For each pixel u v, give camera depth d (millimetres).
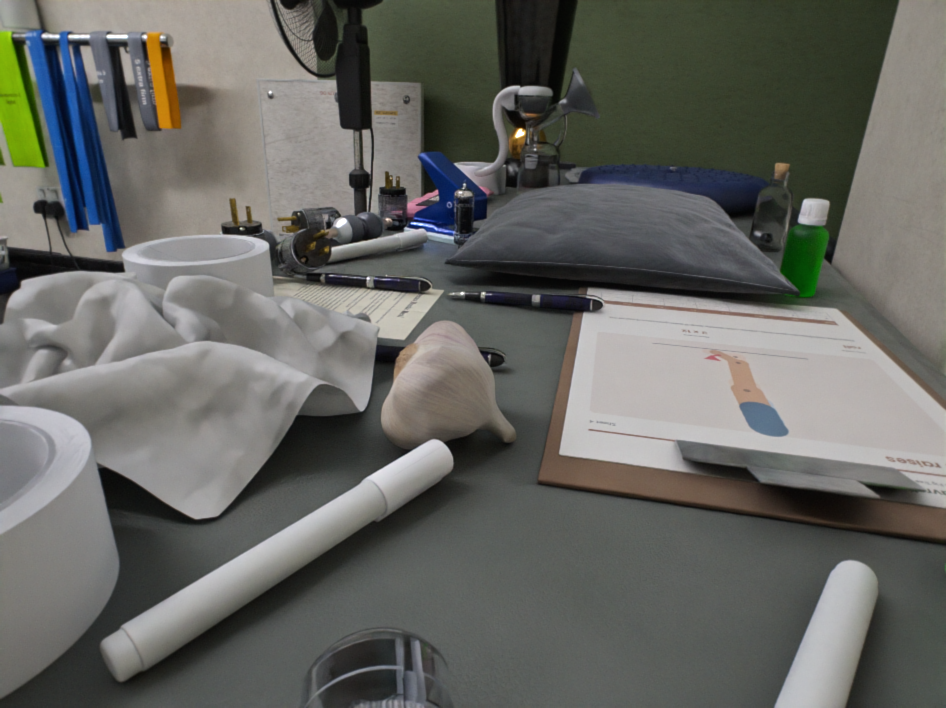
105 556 202
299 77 1897
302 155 1936
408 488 244
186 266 412
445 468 260
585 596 212
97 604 196
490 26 1694
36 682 175
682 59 1594
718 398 352
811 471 271
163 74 1845
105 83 1899
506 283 575
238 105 1987
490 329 457
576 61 1665
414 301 513
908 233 707
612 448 297
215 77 1974
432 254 673
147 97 1890
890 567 230
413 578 217
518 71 1129
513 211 632
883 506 261
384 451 295
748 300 549
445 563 225
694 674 184
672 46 1590
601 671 184
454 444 303
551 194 679
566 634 196
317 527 217
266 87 1888
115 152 2184
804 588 219
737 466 273
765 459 283
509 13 1095
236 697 172
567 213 612
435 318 476
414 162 1843
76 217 2149
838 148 1569
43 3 2050
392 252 675
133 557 222
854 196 918
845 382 379
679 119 1647
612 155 1726
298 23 1838
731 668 186
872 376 389
